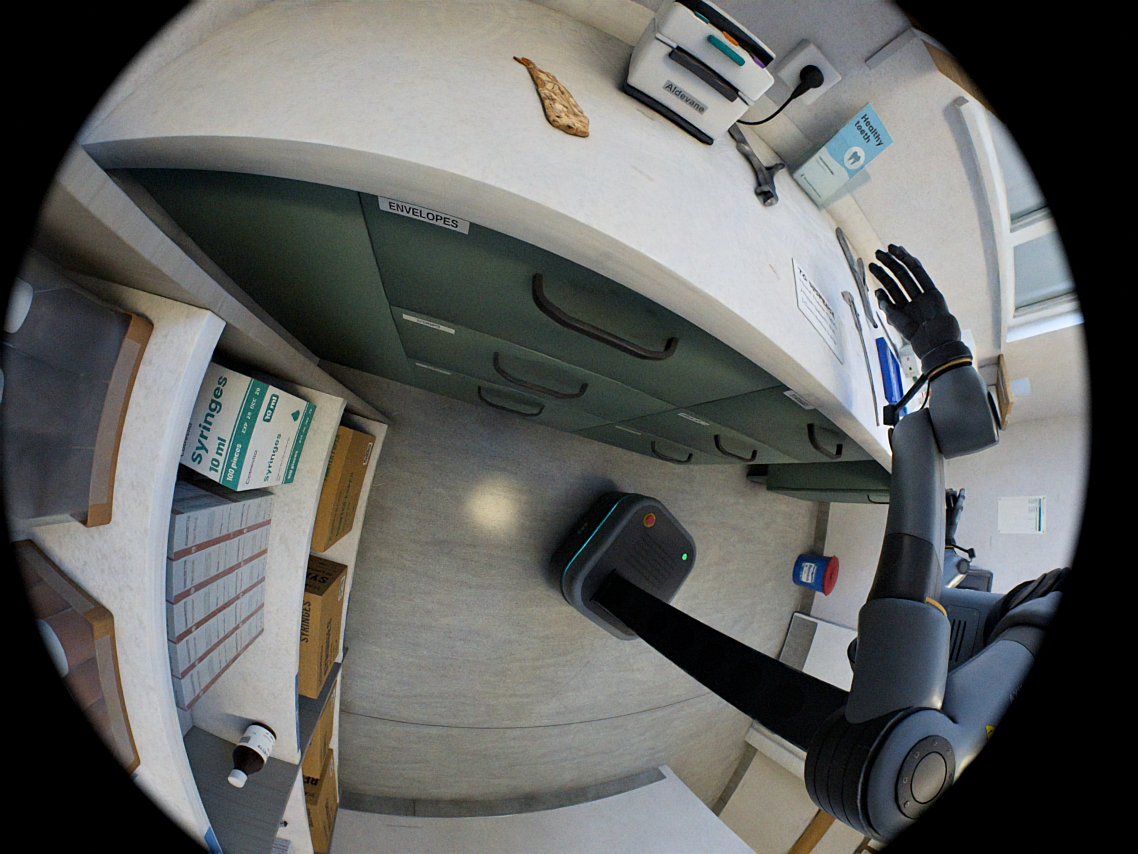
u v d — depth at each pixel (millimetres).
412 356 566
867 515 1380
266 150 110
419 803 665
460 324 386
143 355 107
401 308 370
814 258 307
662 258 181
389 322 422
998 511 549
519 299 301
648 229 181
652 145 208
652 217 185
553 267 240
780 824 680
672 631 549
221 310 140
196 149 90
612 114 200
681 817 683
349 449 606
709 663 425
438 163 137
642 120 214
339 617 685
